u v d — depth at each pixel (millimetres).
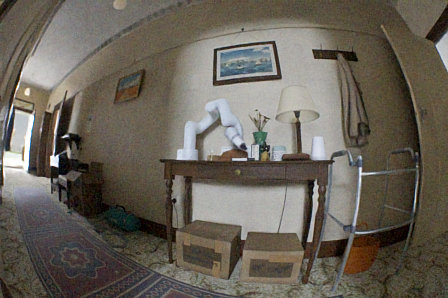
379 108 867
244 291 658
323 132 1045
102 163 1778
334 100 1034
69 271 498
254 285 707
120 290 534
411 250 369
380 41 847
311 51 1137
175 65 1613
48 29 1427
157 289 627
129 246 1078
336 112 1021
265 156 843
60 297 271
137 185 1558
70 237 883
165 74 1641
